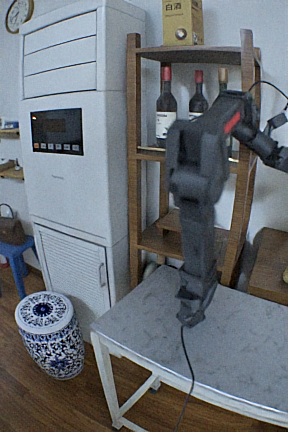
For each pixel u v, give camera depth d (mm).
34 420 939
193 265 537
